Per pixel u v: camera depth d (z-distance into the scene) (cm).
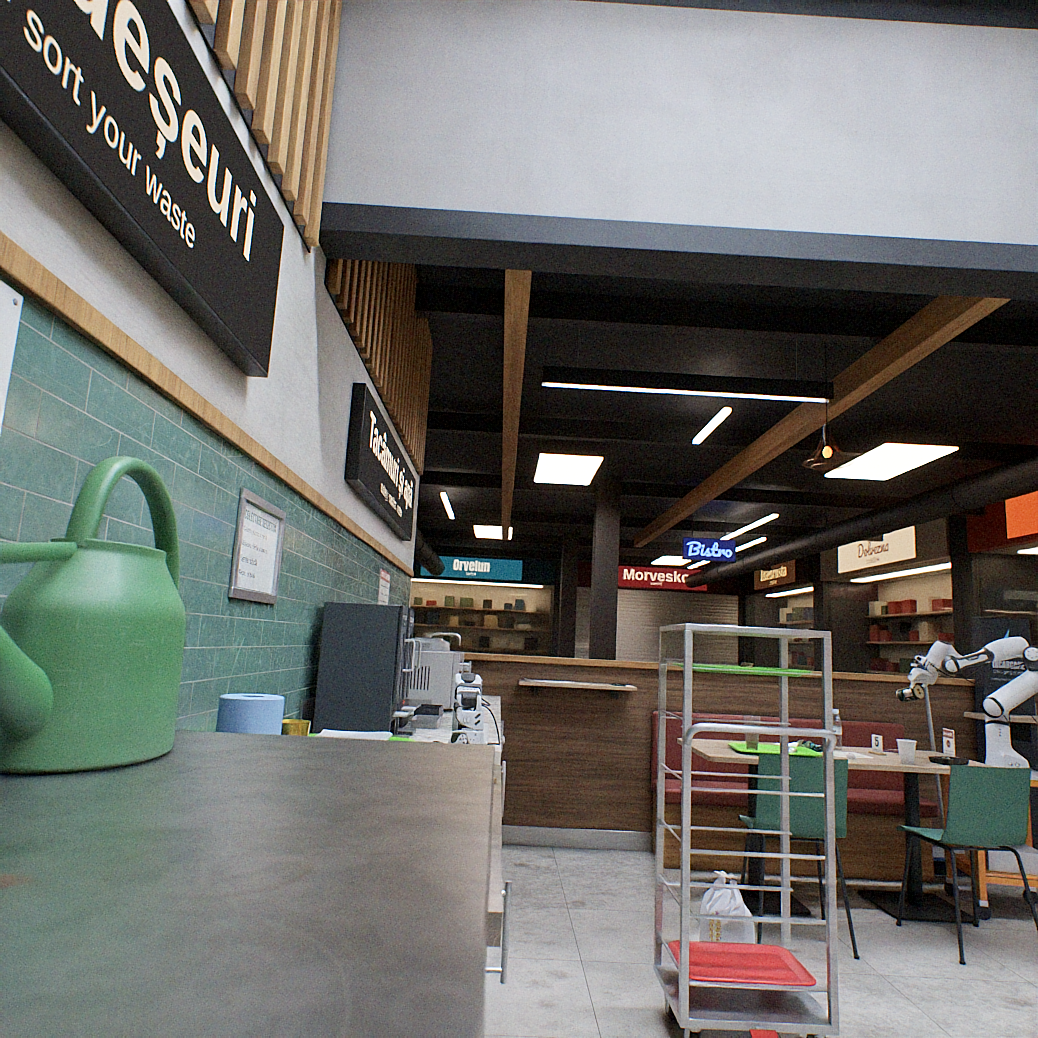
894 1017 267.2
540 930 329.7
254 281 158.4
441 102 227.2
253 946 31.2
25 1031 24.0
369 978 28.8
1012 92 233.1
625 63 231.1
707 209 223.9
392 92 227.3
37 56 85.4
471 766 78.4
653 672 486.9
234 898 36.6
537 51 230.9
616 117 228.0
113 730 67.4
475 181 223.3
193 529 145.1
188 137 124.1
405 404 402.3
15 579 93.3
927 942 340.8
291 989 27.6
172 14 116.6
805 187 225.9
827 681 244.3
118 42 101.8
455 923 34.8
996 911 389.7
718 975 240.4
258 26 157.8
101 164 99.2
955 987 295.0
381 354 325.6
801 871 434.5
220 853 43.8
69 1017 25.0
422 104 226.9
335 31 219.3
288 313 200.0
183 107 121.8
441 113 226.6
